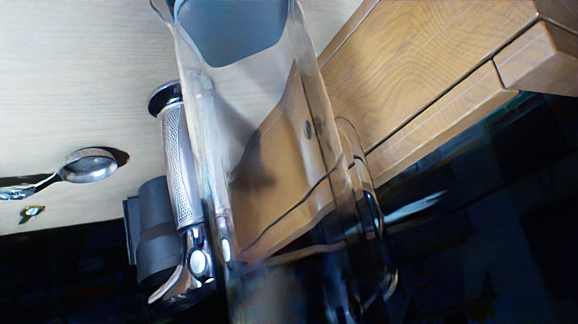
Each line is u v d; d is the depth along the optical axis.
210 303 3.826
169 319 3.669
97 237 1.908
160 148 0.437
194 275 0.318
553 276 2.088
